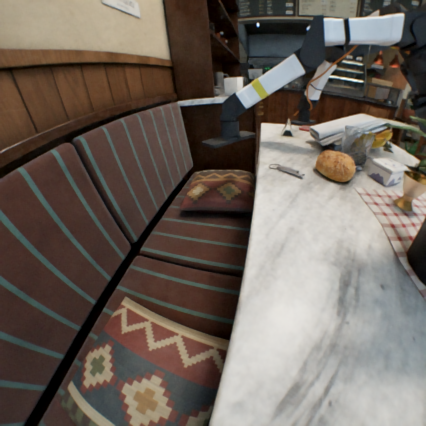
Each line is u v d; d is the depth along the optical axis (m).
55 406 0.209
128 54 0.468
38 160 0.258
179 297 0.455
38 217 0.264
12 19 0.151
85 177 0.375
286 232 0.225
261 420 0.079
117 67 0.457
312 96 0.646
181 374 0.245
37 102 0.261
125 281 0.500
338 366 0.097
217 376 0.252
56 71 0.277
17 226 0.222
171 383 0.230
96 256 0.415
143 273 0.523
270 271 0.183
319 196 0.282
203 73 0.761
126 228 0.537
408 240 0.178
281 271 0.181
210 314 0.412
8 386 0.153
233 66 1.597
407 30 0.166
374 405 0.067
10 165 0.225
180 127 0.836
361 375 0.086
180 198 0.837
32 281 0.243
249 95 0.424
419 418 0.051
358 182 0.312
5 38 0.156
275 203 0.276
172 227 0.683
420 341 0.088
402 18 0.158
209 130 0.954
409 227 0.196
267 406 0.086
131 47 0.481
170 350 0.281
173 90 0.849
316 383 0.092
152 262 0.556
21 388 0.171
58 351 0.266
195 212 0.744
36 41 0.207
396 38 0.185
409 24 0.158
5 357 0.164
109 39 0.383
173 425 0.174
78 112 0.377
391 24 0.176
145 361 0.255
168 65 0.724
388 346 0.096
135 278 0.509
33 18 0.181
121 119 0.477
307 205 0.265
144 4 0.450
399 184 0.298
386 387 0.073
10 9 0.141
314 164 0.385
